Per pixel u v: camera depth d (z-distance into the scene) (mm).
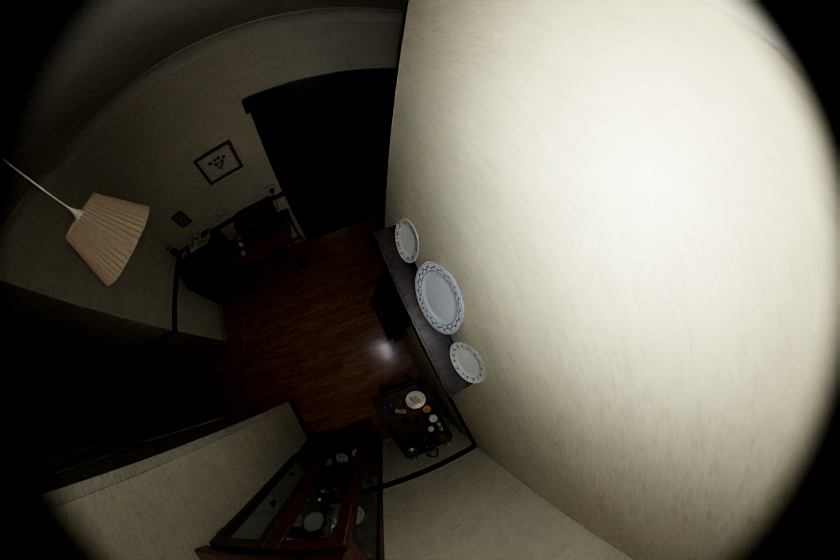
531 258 291
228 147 797
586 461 184
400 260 863
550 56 85
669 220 69
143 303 522
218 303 1787
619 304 150
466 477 729
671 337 78
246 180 1192
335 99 987
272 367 1794
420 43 220
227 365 1606
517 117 187
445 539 300
